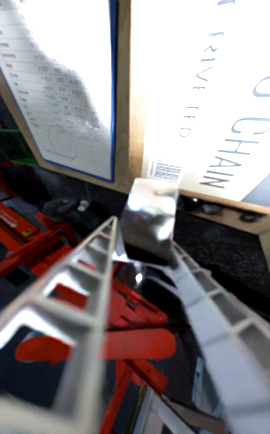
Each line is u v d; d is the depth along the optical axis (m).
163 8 0.087
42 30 0.148
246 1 0.074
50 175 1.957
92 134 0.218
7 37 0.168
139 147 0.166
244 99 0.101
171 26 0.091
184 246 1.744
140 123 0.145
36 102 0.220
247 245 1.279
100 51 0.140
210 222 1.272
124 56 0.137
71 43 0.145
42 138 0.278
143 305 1.181
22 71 0.192
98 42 0.135
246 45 0.084
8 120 1.473
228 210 0.215
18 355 0.817
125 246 0.058
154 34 0.097
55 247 1.584
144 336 0.957
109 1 0.114
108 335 0.939
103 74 0.153
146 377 0.874
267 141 0.112
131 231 0.062
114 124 0.192
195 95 0.110
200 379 1.460
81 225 2.985
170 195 0.074
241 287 1.852
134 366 0.906
